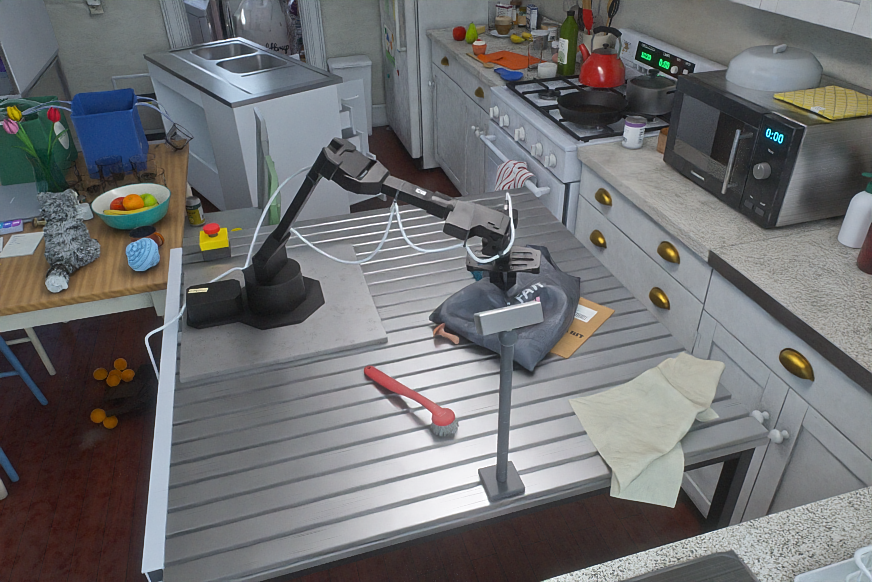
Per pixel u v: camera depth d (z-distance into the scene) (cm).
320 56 476.7
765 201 171.9
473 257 124.5
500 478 105.3
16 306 183.8
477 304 142.6
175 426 119.6
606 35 295.0
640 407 119.5
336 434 116.9
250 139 313.1
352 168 123.4
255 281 142.0
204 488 107.6
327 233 179.5
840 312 144.2
